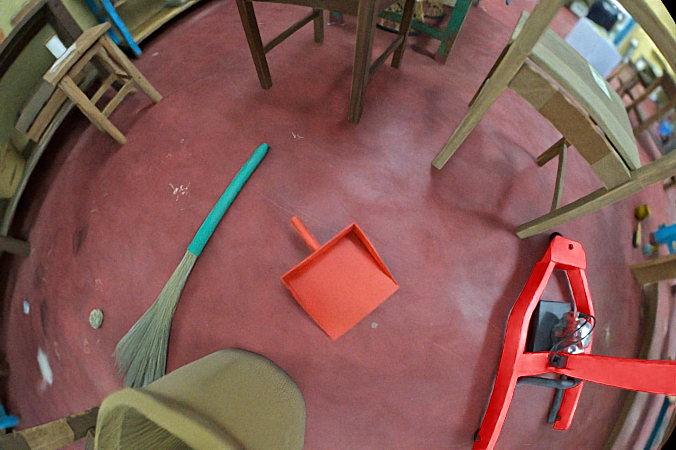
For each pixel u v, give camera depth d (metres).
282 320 0.554
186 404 0.229
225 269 0.588
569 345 0.357
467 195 0.646
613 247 0.586
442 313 0.554
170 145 0.705
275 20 0.932
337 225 0.621
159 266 0.587
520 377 0.449
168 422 0.168
